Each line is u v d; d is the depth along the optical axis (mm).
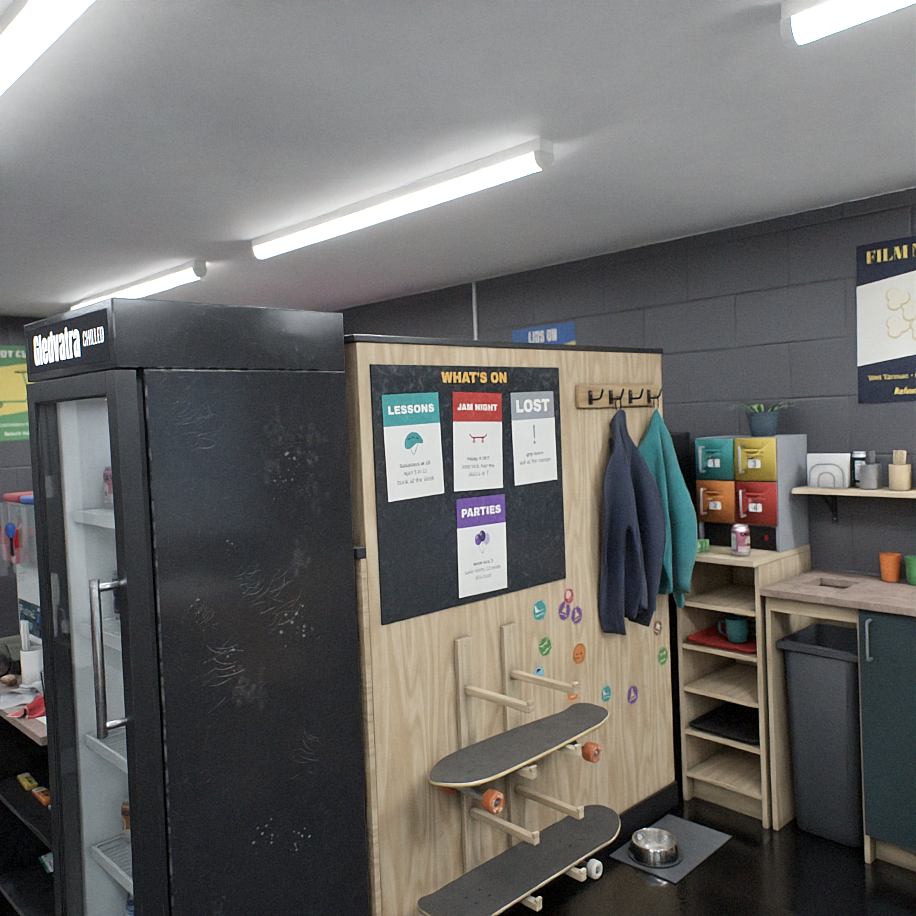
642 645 3186
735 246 3528
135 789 1828
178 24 1585
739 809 3254
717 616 3524
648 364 3206
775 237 3403
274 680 2050
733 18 1653
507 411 2654
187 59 1734
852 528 3253
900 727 2754
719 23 1671
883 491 2991
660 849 2886
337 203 2898
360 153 2370
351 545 2207
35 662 2715
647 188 2872
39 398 2130
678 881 2796
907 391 3077
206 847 1932
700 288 3655
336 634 2175
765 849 2980
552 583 2820
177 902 1886
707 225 3499
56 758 2207
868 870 2833
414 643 2399
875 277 3133
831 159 2637
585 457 2941
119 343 1787
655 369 3239
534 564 2747
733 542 3154
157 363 1843
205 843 1930
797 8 1577
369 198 2845
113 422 1800
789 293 3374
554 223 3335
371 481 2289
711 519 3383
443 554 2467
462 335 4746
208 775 1933
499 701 2406
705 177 2770
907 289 3058
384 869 2329
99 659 1796
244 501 1990
